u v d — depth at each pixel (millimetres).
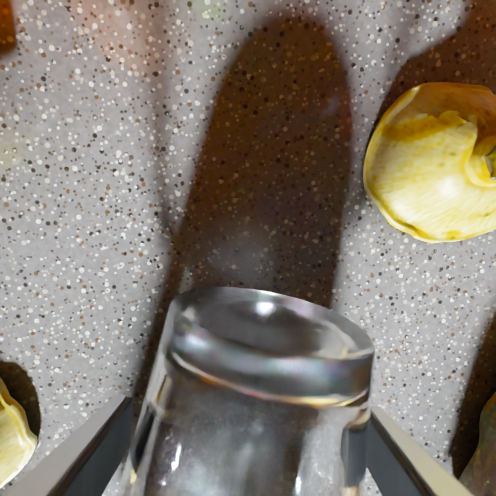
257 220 110
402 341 121
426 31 102
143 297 113
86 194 105
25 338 113
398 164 98
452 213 97
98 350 115
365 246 114
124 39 98
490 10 102
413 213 103
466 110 88
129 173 105
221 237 110
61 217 106
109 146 103
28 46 97
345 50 102
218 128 104
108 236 108
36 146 102
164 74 100
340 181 109
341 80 103
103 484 68
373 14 101
